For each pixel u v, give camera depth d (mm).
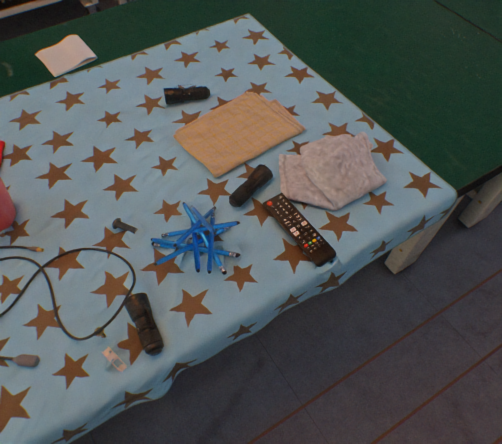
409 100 905
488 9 1094
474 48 1004
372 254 748
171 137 844
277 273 680
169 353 608
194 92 881
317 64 971
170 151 824
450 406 1297
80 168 800
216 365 1365
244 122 855
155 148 828
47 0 2152
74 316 641
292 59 980
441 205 763
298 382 1336
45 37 1029
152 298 653
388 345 1400
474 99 906
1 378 591
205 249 687
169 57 985
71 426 569
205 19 1070
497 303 1480
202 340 622
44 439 557
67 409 568
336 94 914
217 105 895
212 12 1087
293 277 674
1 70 960
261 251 702
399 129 857
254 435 1253
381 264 1564
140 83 934
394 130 856
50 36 1031
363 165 755
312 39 1024
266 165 804
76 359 605
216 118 859
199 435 1254
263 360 1373
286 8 1097
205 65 968
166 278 675
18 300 655
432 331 1425
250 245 708
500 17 1074
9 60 980
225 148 817
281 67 964
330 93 916
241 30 1043
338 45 1011
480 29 1047
